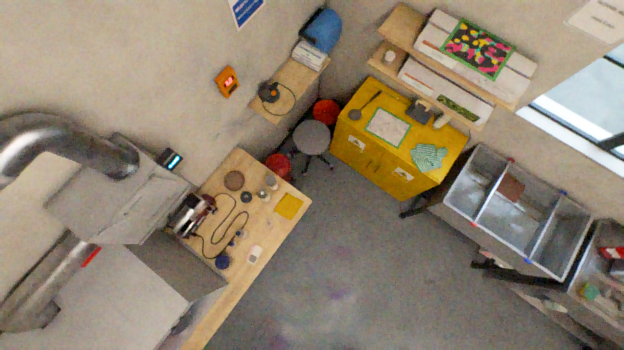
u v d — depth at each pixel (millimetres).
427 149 1974
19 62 685
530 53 1305
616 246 1837
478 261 2672
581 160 1605
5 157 647
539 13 1156
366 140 2102
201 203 1672
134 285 1193
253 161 1984
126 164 979
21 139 656
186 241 1843
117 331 1147
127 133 1104
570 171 1718
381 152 2109
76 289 1188
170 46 1027
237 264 1806
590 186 1716
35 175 893
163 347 1680
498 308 2567
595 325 1892
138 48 926
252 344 2490
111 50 855
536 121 1609
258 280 2627
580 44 1155
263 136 2350
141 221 1152
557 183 1866
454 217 1985
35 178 899
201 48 1161
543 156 1754
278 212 1889
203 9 1051
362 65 2128
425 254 2688
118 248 1231
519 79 1279
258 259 1814
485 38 1335
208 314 1730
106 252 1227
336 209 2798
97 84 883
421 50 1407
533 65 1298
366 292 2601
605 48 1114
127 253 1226
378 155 2186
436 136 2034
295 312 2557
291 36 1729
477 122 1569
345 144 2424
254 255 1819
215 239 1846
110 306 1171
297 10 1606
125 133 1096
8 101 715
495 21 1287
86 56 806
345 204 2811
